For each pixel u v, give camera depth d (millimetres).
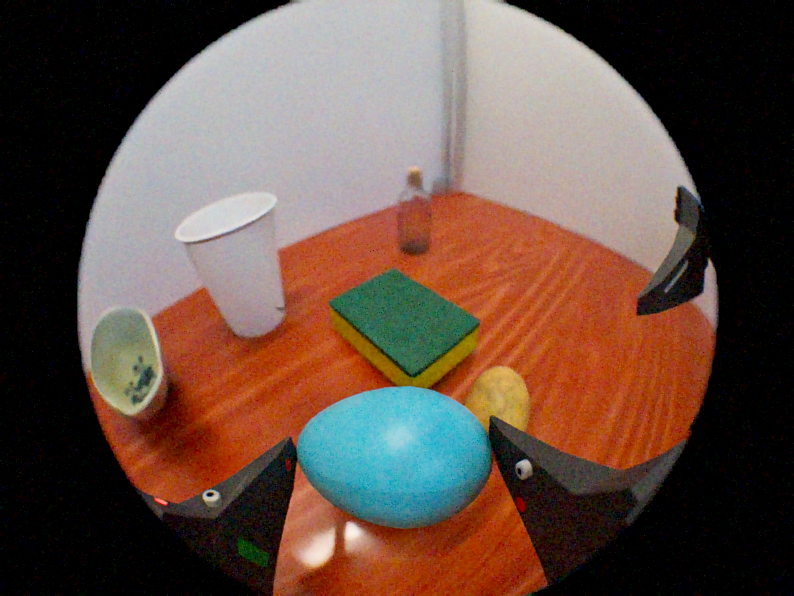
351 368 220
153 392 111
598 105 272
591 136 315
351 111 342
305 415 187
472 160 501
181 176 231
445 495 78
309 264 340
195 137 219
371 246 370
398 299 232
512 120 400
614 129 276
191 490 128
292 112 287
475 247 366
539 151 397
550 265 335
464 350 212
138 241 221
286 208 352
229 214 236
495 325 254
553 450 72
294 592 84
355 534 124
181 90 164
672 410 154
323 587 93
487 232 403
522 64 319
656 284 88
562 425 172
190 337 243
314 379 211
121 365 181
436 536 123
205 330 252
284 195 341
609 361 212
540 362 218
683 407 150
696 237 74
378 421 90
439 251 358
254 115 256
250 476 74
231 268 192
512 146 428
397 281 251
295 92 274
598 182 347
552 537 54
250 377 210
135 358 193
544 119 358
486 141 458
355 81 317
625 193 319
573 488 52
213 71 180
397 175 460
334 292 295
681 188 80
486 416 141
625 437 152
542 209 448
